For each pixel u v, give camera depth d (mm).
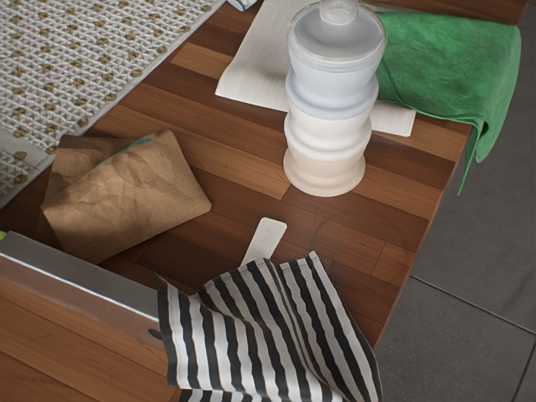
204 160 646
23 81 706
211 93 700
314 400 486
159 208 590
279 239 581
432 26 739
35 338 536
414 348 1341
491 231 1508
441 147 657
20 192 622
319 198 619
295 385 477
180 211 598
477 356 1331
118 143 648
